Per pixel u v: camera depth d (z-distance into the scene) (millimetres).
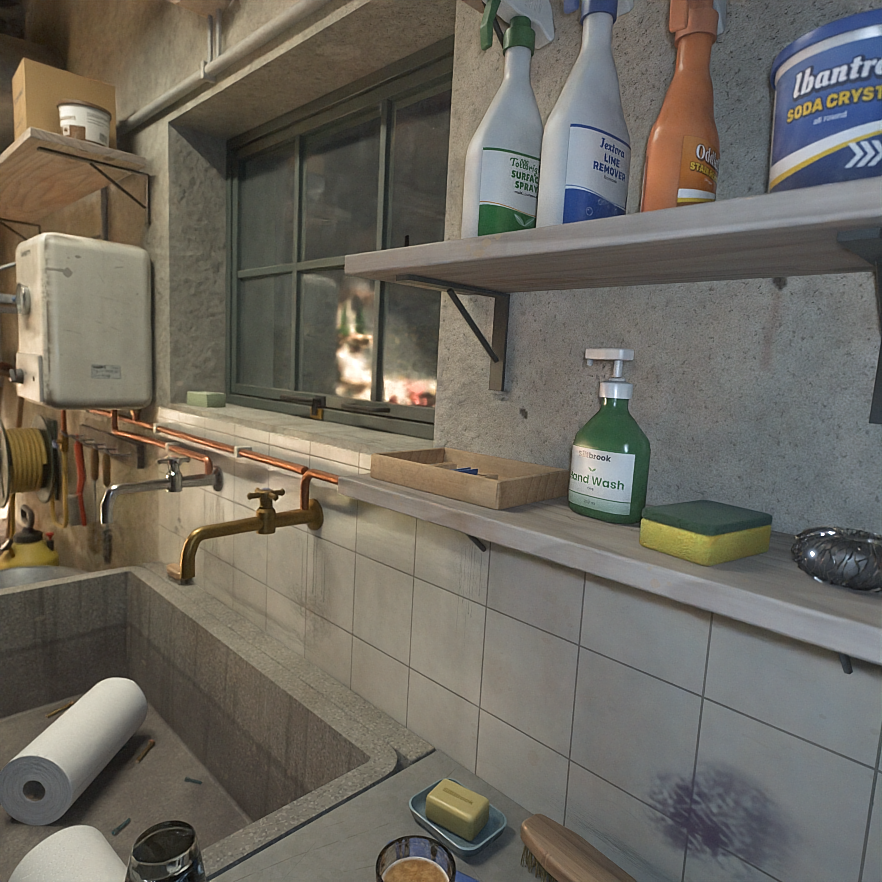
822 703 567
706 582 434
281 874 698
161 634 1477
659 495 675
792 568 473
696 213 425
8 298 1770
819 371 561
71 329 1511
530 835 717
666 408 664
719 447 627
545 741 795
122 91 1737
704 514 497
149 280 1630
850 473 548
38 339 1507
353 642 1084
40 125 1514
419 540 946
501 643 839
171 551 1654
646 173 523
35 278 1493
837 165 404
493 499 611
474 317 852
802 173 420
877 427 532
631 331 688
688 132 498
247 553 1348
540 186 577
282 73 1235
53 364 1498
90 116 1480
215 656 1273
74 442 2276
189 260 1614
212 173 1627
